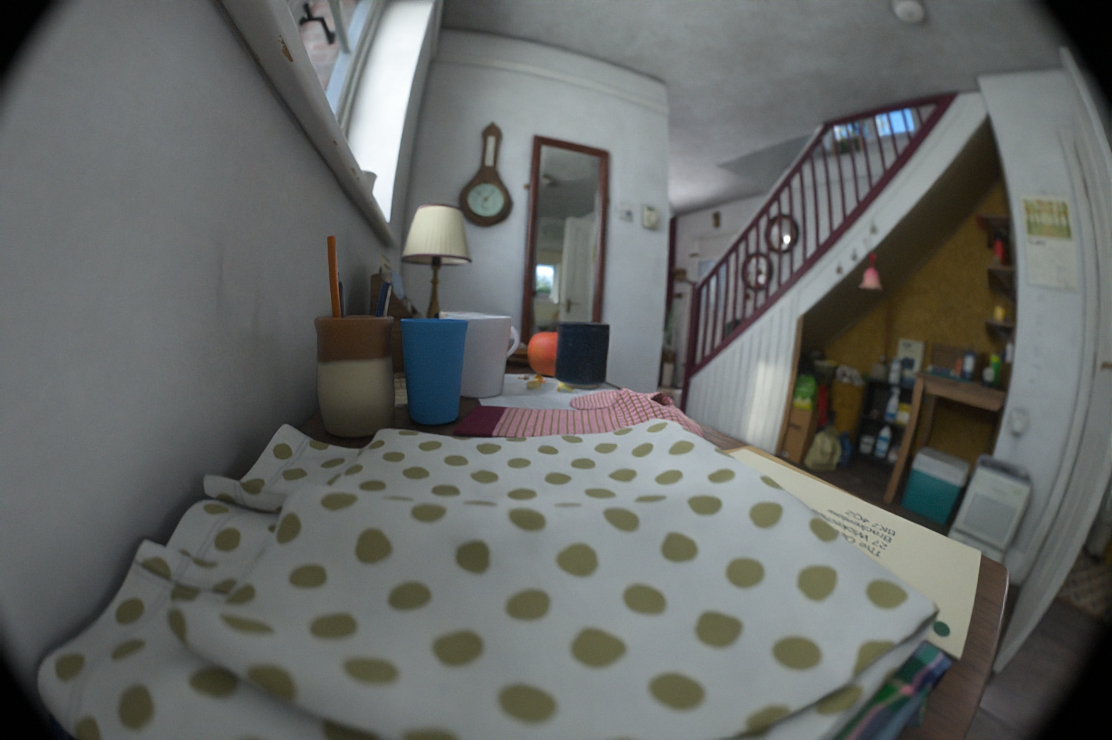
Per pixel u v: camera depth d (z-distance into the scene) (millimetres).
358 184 412
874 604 63
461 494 168
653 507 145
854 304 1946
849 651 54
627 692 64
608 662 76
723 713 51
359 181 406
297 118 210
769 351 2226
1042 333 410
